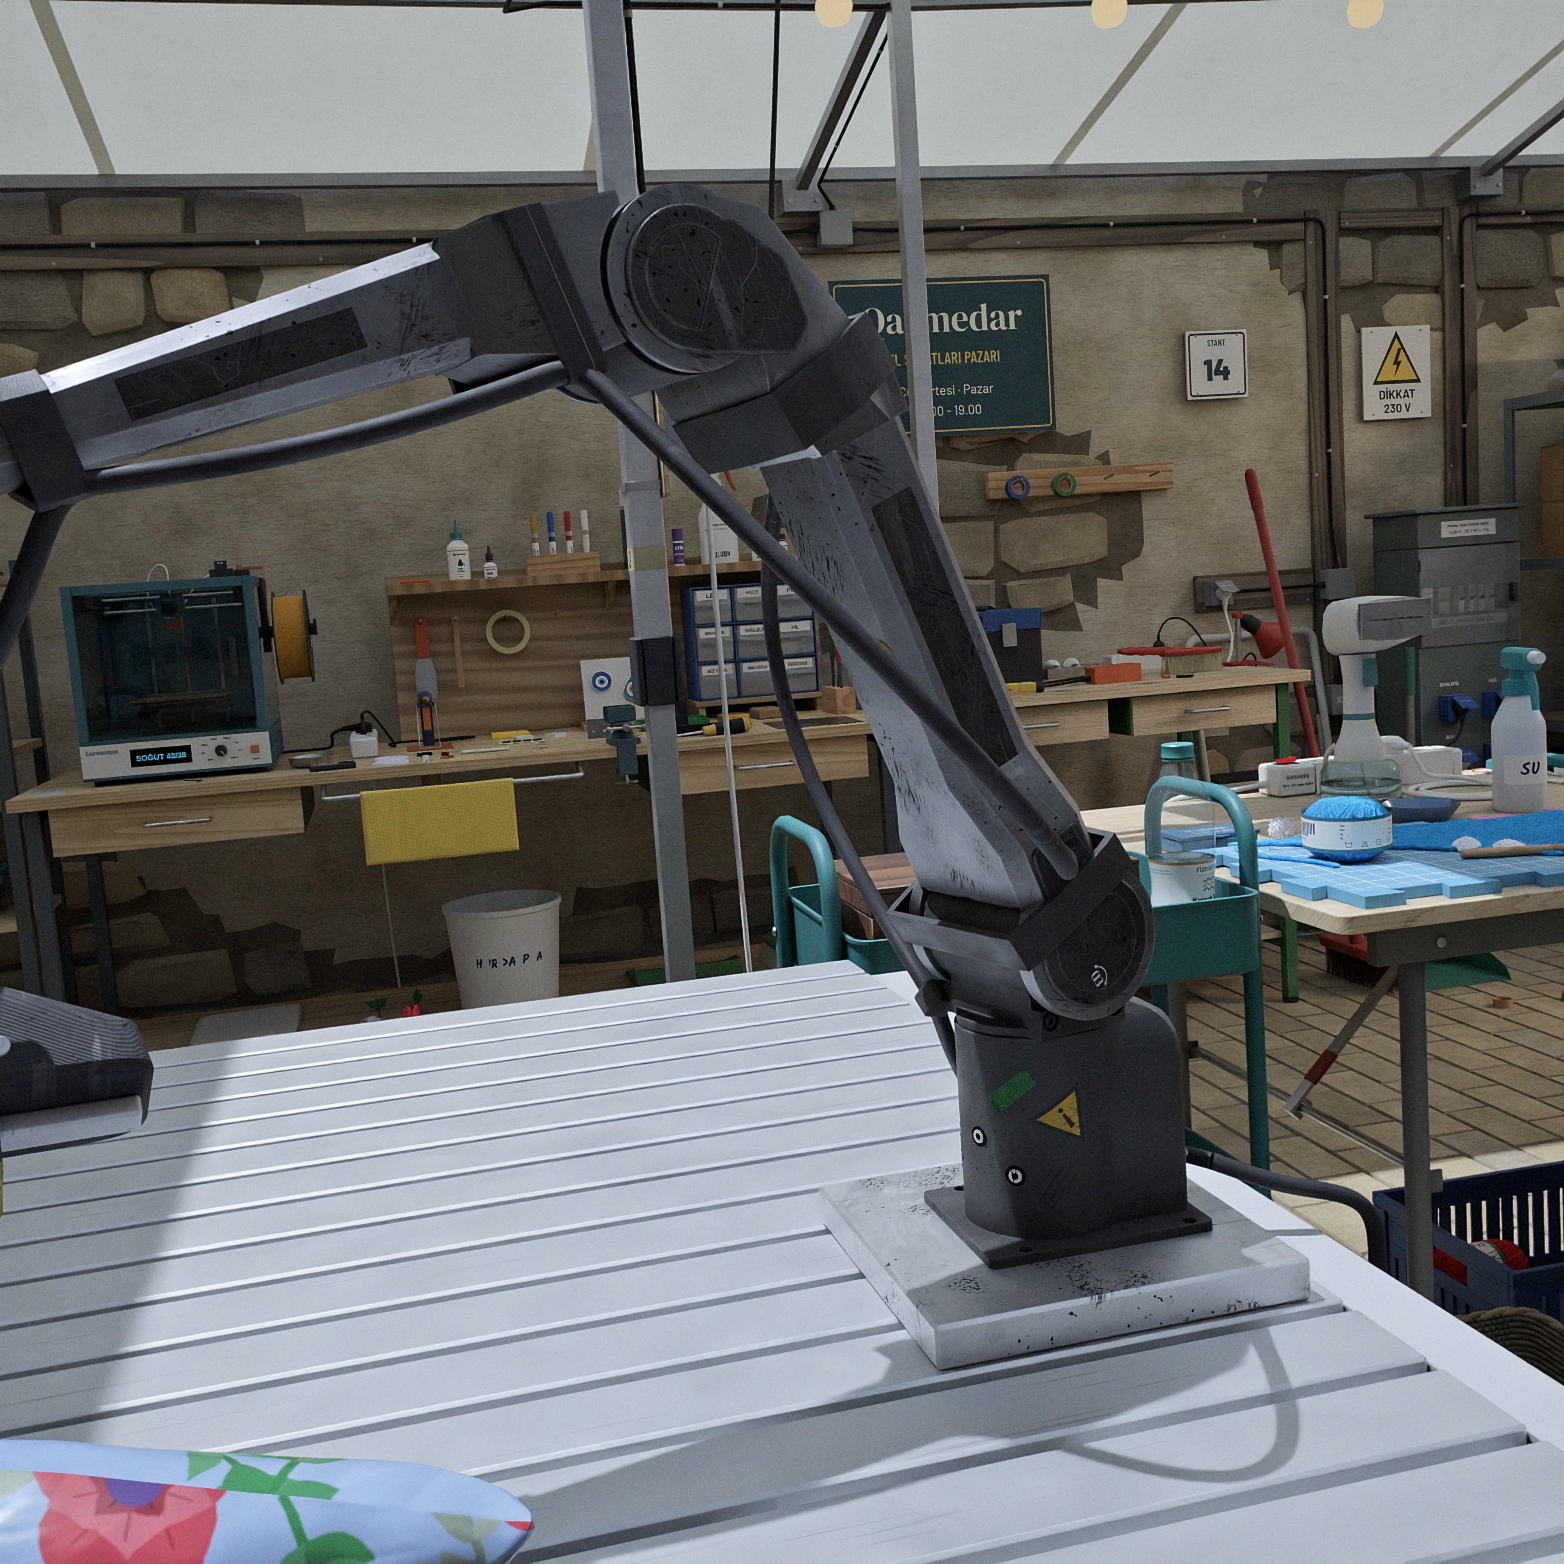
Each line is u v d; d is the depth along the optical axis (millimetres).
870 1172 785
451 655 3876
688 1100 916
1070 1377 574
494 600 3886
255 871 3979
